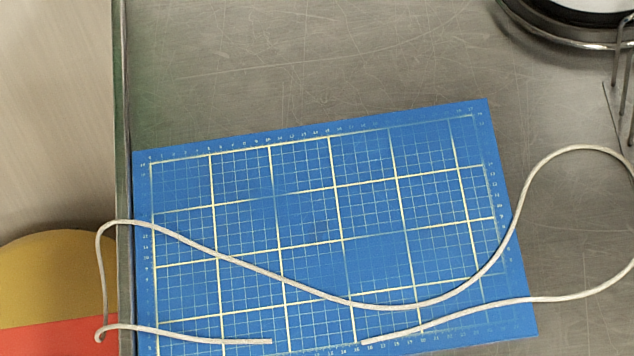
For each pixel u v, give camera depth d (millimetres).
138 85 1144
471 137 1072
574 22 1109
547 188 1040
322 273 1019
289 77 1130
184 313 1014
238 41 1158
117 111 1116
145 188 1081
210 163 1087
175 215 1064
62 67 1475
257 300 1013
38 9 1393
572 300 985
